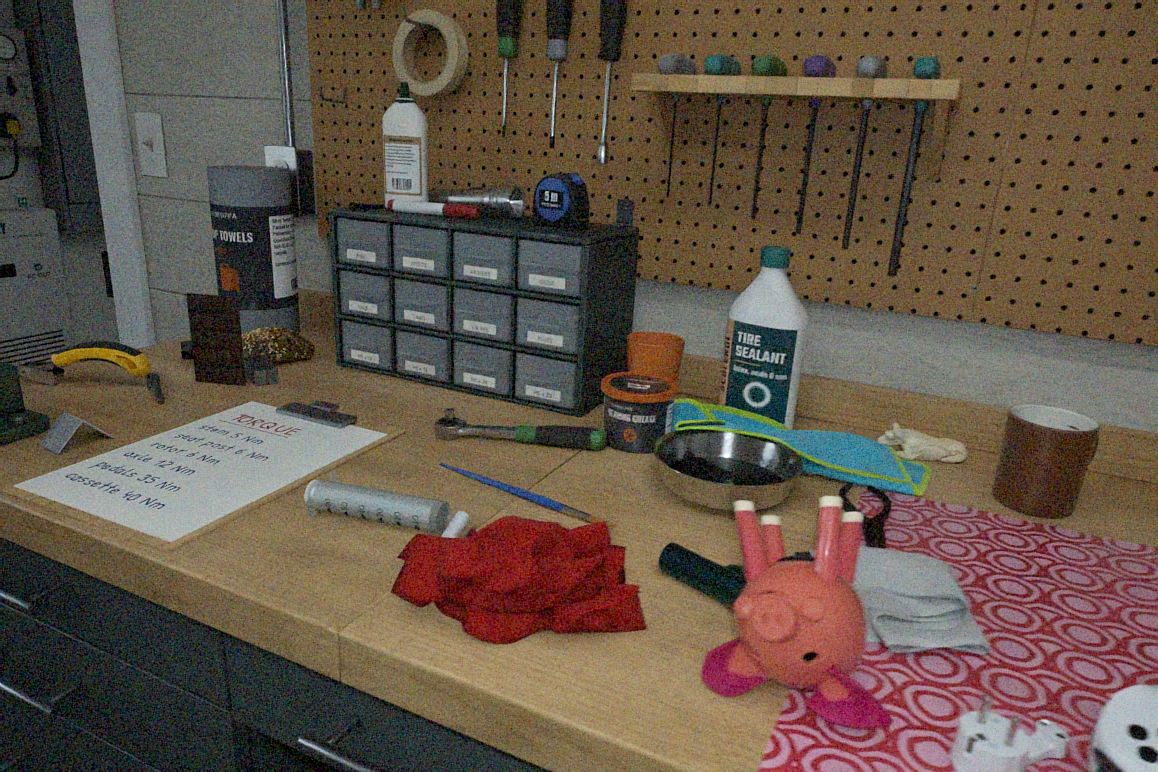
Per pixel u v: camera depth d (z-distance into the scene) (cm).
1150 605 64.1
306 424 92.1
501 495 77.9
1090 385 90.5
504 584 54.3
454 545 55.8
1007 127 85.5
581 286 94.9
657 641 56.8
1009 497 80.1
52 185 242.2
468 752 58.5
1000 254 89.0
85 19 144.1
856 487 83.8
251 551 65.7
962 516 78.2
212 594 61.5
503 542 55.9
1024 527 76.6
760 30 93.8
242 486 76.0
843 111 92.2
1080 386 91.0
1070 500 78.1
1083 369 90.4
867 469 84.5
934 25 86.0
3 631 86.5
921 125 83.8
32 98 229.3
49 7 228.4
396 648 54.6
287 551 66.0
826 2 90.0
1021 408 82.3
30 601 74.2
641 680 52.6
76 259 258.5
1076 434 75.4
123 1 141.4
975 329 94.3
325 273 137.2
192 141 143.0
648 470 85.4
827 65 84.6
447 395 105.6
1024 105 84.3
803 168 95.8
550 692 51.1
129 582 66.3
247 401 98.9
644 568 66.2
